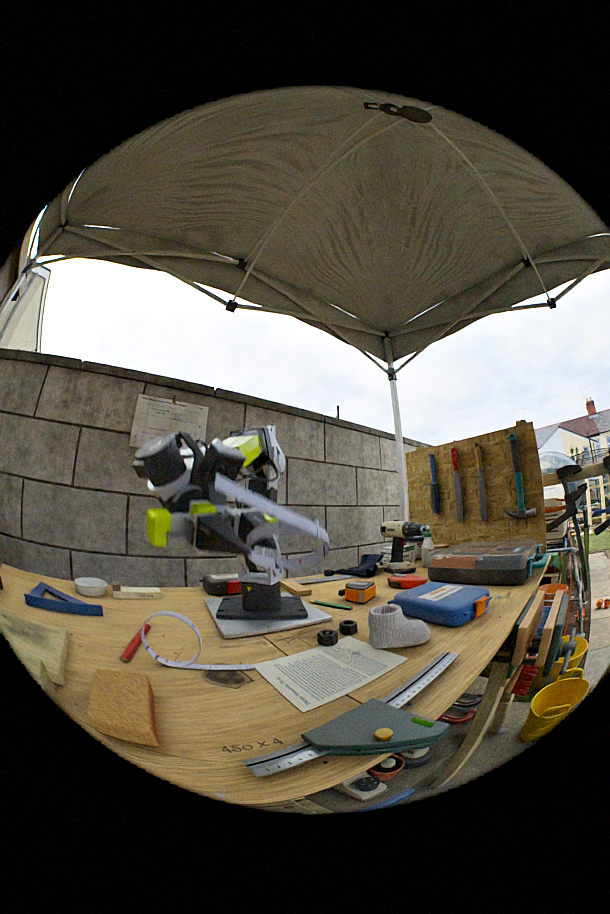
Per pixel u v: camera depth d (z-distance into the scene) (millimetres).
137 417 867
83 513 690
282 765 98
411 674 250
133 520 803
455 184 659
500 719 485
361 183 789
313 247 1041
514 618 336
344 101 346
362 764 103
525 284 877
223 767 87
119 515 774
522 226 685
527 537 781
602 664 386
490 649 262
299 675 265
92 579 458
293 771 96
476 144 394
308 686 240
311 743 127
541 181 373
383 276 1257
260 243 974
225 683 230
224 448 293
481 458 996
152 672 215
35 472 590
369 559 976
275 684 241
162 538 220
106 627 290
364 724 149
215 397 1098
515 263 895
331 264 1141
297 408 1344
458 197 713
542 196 461
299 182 740
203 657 287
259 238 949
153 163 460
